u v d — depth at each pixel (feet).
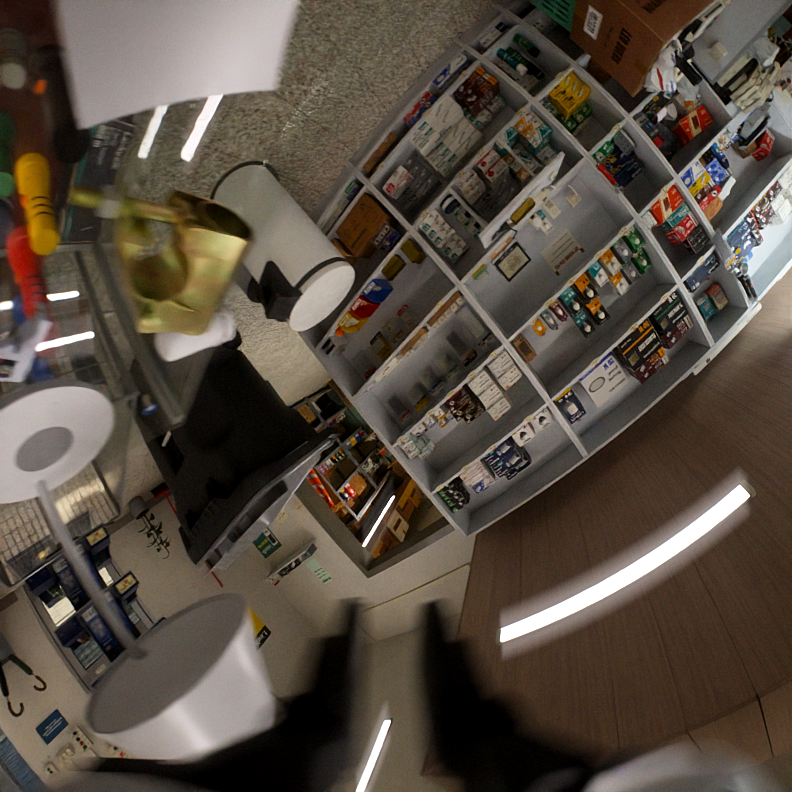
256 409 4.924
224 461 3.903
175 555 8.772
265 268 3.440
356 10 2.501
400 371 6.731
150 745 0.363
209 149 2.907
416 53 3.747
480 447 6.199
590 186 4.449
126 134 1.021
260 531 4.061
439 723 0.172
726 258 3.374
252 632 0.777
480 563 6.055
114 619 0.670
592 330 4.918
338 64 3.144
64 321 1.482
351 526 15.612
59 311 1.437
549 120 3.868
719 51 1.948
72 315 1.573
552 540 4.898
